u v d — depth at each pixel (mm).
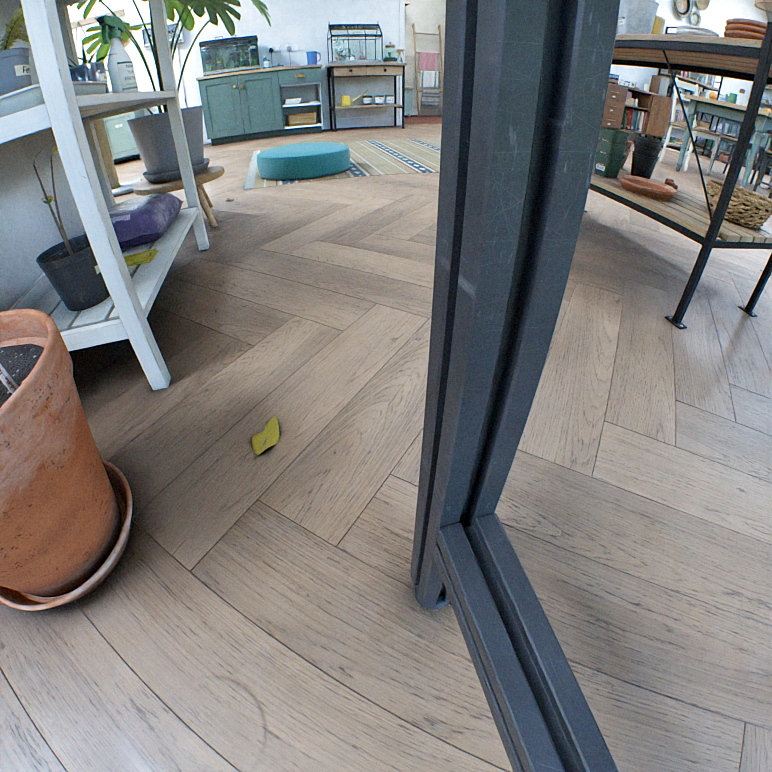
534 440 635
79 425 387
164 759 290
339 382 748
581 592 439
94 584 416
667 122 4646
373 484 576
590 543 490
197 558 478
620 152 1061
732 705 303
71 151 432
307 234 1358
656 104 4435
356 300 983
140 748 295
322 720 338
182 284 1091
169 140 1207
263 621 420
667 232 1525
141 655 373
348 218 1486
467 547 270
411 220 1459
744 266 1294
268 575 466
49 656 351
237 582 456
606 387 732
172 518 522
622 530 500
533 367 197
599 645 386
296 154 1978
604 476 573
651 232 1501
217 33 3301
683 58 827
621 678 353
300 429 659
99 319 646
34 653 350
